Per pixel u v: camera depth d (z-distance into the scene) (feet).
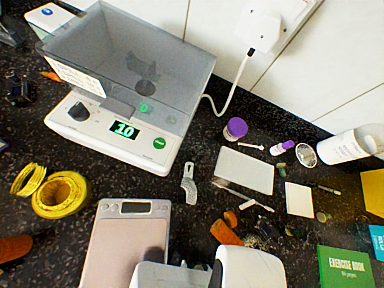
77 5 1.090
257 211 1.108
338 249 1.152
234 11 0.837
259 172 1.180
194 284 0.600
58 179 0.741
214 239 0.959
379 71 0.853
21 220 0.744
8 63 1.009
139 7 0.974
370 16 0.682
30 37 1.125
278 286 0.412
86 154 0.938
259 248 1.014
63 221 0.789
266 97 1.273
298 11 0.664
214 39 1.003
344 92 1.023
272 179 1.189
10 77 0.894
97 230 0.774
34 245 0.724
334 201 1.341
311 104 1.189
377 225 1.378
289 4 0.662
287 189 1.226
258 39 0.752
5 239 0.615
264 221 1.045
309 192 1.267
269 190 1.145
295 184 1.258
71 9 1.102
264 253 0.462
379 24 0.694
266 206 1.129
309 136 1.467
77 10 1.101
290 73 1.035
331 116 1.223
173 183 1.019
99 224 0.786
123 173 0.957
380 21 0.684
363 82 0.931
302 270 1.037
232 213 0.963
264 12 0.681
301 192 1.247
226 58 1.091
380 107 1.027
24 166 0.828
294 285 0.986
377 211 1.337
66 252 0.748
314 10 0.729
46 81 1.036
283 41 0.792
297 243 1.100
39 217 0.768
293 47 0.896
